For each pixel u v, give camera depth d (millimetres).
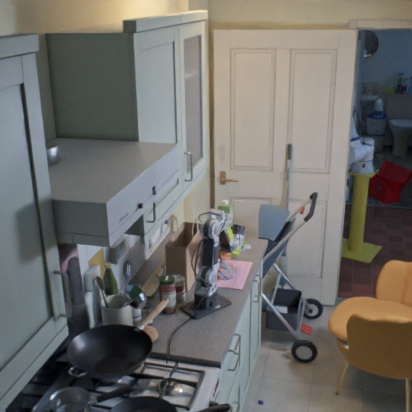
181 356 2246
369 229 5701
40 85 1892
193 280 2797
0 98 1170
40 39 1866
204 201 4000
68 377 2164
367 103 8282
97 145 1900
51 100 1971
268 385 3466
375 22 3580
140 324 2259
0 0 1635
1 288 1232
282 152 3942
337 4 3612
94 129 1976
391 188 6270
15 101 1224
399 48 8225
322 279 4253
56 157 1702
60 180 1549
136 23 1803
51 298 1440
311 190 4009
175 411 1866
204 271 2524
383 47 8276
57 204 1411
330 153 3899
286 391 3411
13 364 1288
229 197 4132
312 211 3385
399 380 3485
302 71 3720
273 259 3557
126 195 1498
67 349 2106
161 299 2522
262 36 3675
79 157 1764
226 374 2492
